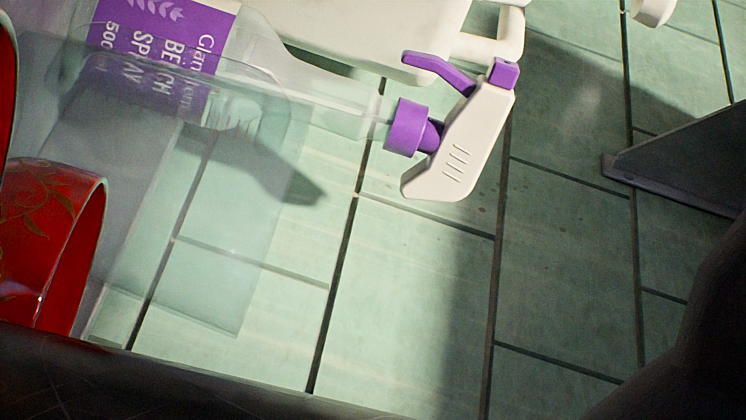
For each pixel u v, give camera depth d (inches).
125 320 27.78
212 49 28.58
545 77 41.27
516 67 29.58
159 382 14.36
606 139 39.54
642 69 43.74
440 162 30.23
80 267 22.26
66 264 22.25
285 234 31.54
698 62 45.47
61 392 13.67
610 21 45.79
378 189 34.09
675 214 37.56
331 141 35.04
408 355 29.66
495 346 30.79
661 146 37.54
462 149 30.06
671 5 34.60
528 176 36.67
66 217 18.40
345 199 33.31
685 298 34.60
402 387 28.82
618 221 36.35
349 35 33.17
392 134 29.85
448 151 30.12
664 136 37.32
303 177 33.46
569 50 43.15
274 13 33.07
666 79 43.72
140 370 14.54
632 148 37.75
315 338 29.18
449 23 32.74
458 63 40.27
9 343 14.31
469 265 32.86
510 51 34.65
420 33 32.89
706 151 37.43
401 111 29.85
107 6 28.41
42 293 17.77
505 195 35.72
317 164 34.07
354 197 33.72
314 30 33.22
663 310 33.87
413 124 29.82
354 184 34.05
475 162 30.19
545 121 39.24
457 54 34.28
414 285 31.60
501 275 32.94
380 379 28.80
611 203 36.93
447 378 29.49
